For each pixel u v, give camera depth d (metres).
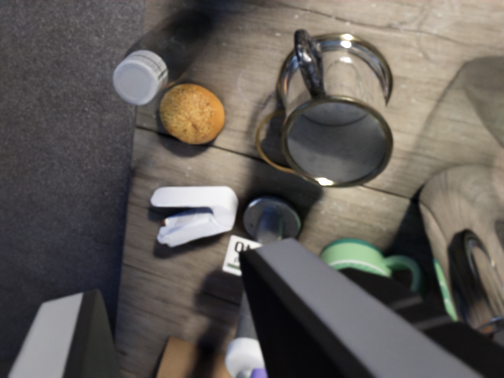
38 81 1.762
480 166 0.456
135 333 0.739
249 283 0.056
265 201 0.554
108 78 1.650
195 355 0.683
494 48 0.426
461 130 0.462
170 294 0.682
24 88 1.797
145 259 0.672
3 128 1.914
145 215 0.642
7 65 1.784
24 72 1.768
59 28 1.642
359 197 0.524
